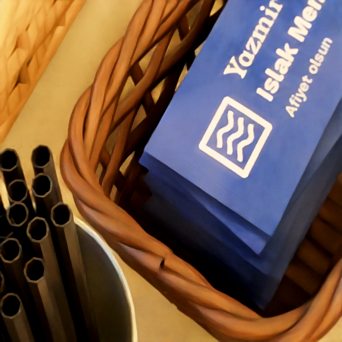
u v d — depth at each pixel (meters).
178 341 0.375
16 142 0.410
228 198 0.338
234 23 0.363
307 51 0.357
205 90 0.353
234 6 0.366
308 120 0.347
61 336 0.263
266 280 0.360
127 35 0.368
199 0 0.399
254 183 0.339
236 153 0.343
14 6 0.353
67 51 0.426
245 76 0.354
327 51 0.357
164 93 0.395
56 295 0.259
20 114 0.415
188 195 0.348
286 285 0.378
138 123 0.411
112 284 0.298
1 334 0.262
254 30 0.361
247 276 0.358
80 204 0.347
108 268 0.292
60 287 0.258
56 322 0.256
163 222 0.378
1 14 0.350
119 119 0.377
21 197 0.253
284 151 0.343
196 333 0.376
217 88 0.353
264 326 0.324
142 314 0.380
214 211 0.341
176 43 0.425
